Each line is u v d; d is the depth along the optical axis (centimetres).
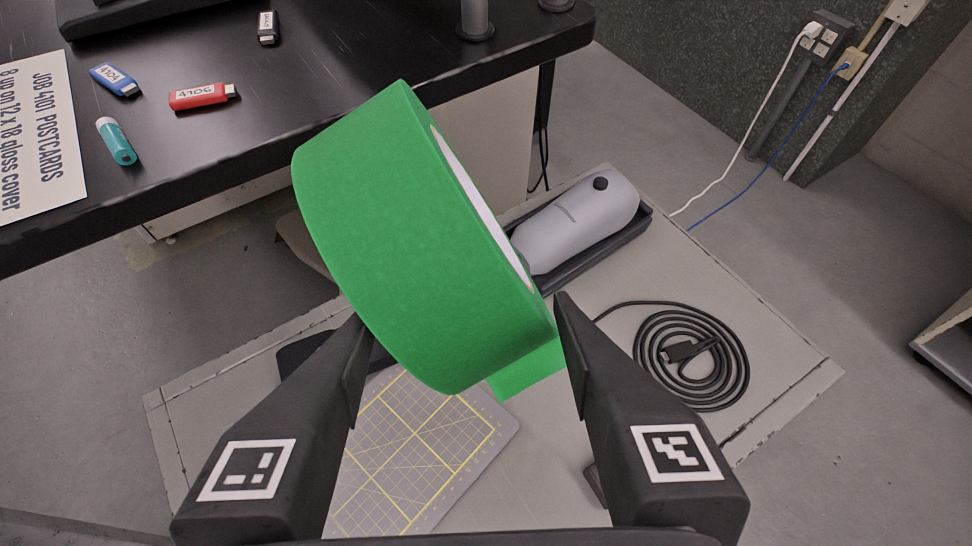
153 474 111.9
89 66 43.4
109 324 133.9
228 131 38.4
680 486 9.7
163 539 68.6
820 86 143.6
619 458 10.8
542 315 17.5
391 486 40.0
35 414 119.7
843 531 105.5
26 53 44.5
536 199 58.5
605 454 11.8
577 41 49.1
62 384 124.1
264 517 9.3
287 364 42.8
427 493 39.7
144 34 46.3
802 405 44.2
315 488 10.9
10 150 37.0
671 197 161.2
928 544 104.2
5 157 36.6
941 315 128.1
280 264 145.5
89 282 141.7
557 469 41.1
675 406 11.7
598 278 52.1
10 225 32.9
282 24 47.4
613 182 51.0
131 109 40.0
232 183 38.5
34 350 129.4
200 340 131.2
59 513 107.2
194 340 131.2
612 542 8.4
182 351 129.4
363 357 15.5
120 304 137.5
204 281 142.0
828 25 130.4
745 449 42.0
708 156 172.4
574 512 39.2
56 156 36.6
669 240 55.1
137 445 115.5
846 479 111.5
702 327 48.5
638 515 9.7
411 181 14.7
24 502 108.5
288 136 38.4
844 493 109.8
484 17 44.8
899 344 130.9
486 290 15.2
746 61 159.4
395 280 14.9
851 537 104.9
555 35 46.8
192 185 36.8
